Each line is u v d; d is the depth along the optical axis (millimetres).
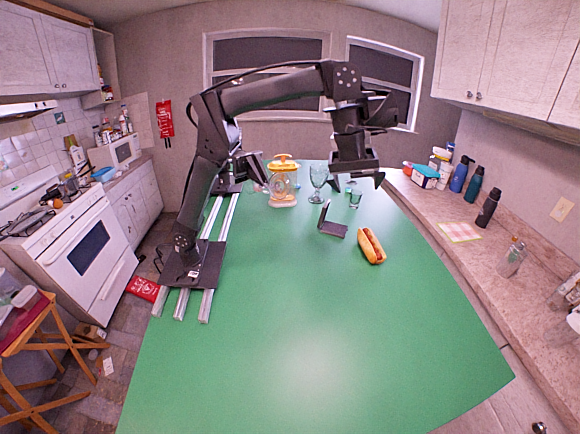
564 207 418
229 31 1309
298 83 278
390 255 627
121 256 1312
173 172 2069
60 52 617
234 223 746
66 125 1001
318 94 290
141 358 298
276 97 291
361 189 1033
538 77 314
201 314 409
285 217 791
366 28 1335
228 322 420
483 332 345
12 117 486
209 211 807
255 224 746
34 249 524
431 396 252
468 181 1019
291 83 278
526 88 369
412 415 229
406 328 404
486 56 485
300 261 602
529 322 309
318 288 520
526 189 614
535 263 504
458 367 289
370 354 359
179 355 329
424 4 867
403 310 449
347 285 529
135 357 878
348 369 334
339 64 257
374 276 554
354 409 259
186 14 1105
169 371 292
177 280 471
